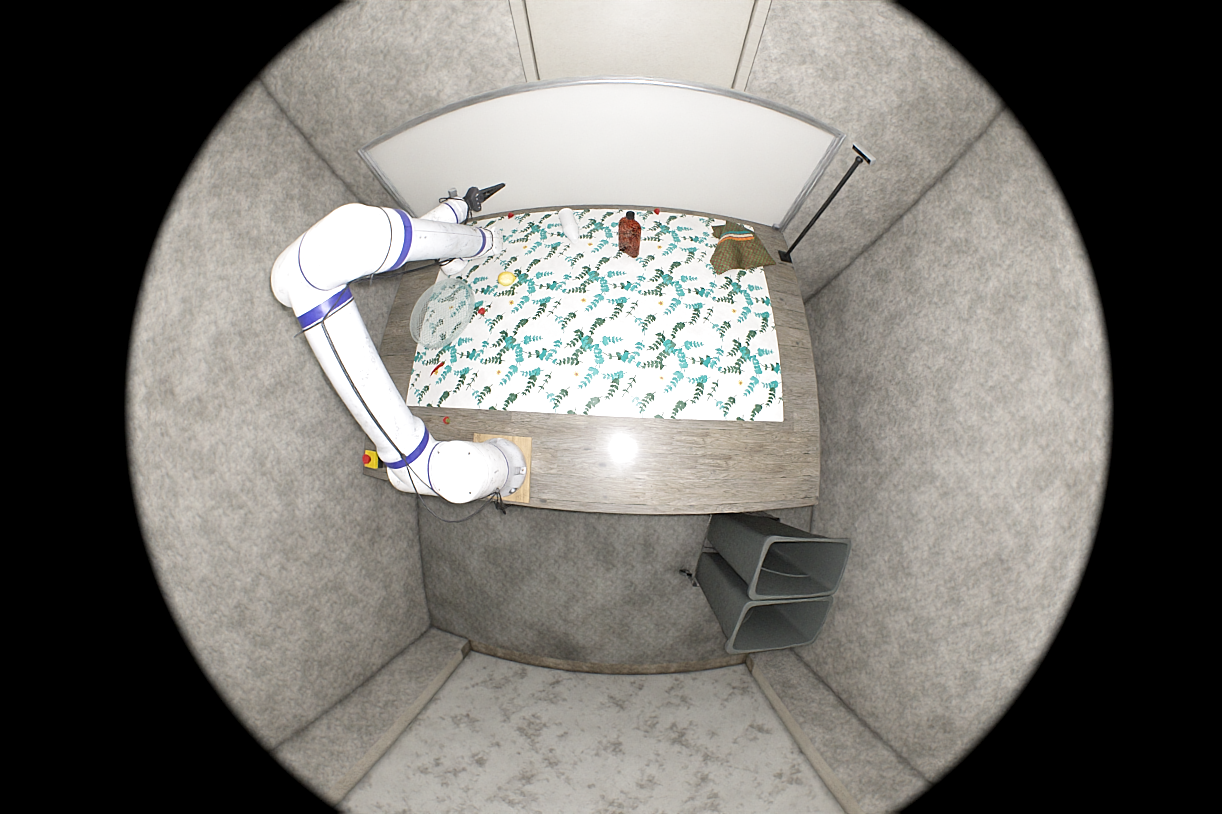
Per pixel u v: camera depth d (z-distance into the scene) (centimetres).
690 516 171.6
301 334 70.2
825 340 166.9
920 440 83.1
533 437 89.0
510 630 156.0
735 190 88.6
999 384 36.0
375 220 25.1
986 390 43.4
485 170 79.1
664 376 92.1
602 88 48.1
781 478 86.5
